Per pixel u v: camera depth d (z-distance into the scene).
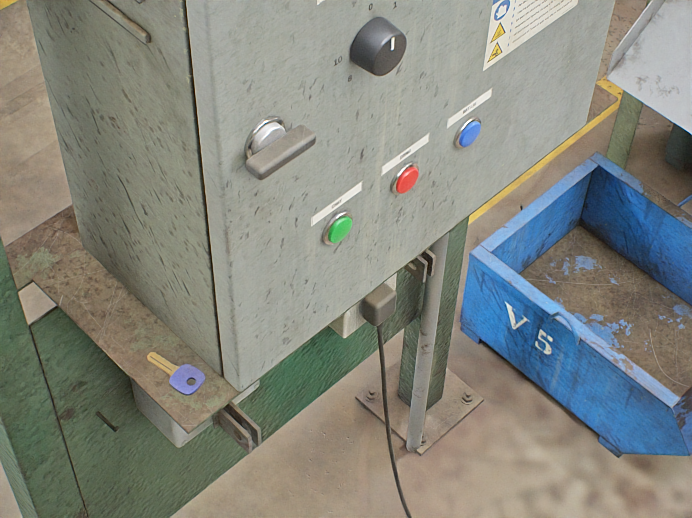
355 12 0.773
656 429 1.773
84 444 1.246
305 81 0.779
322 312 0.989
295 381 1.517
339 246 0.943
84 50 0.822
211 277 0.881
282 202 0.845
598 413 1.862
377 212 0.955
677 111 1.735
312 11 0.740
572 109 1.110
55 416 1.178
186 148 0.789
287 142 0.773
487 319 1.948
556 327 1.817
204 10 0.673
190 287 0.920
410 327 1.780
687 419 1.852
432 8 0.836
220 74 0.712
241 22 0.698
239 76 0.726
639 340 1.999
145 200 0.890
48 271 1.040
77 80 0.860
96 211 0.980
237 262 0.849
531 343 1.892
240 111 0.748
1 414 1.113
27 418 1.146
